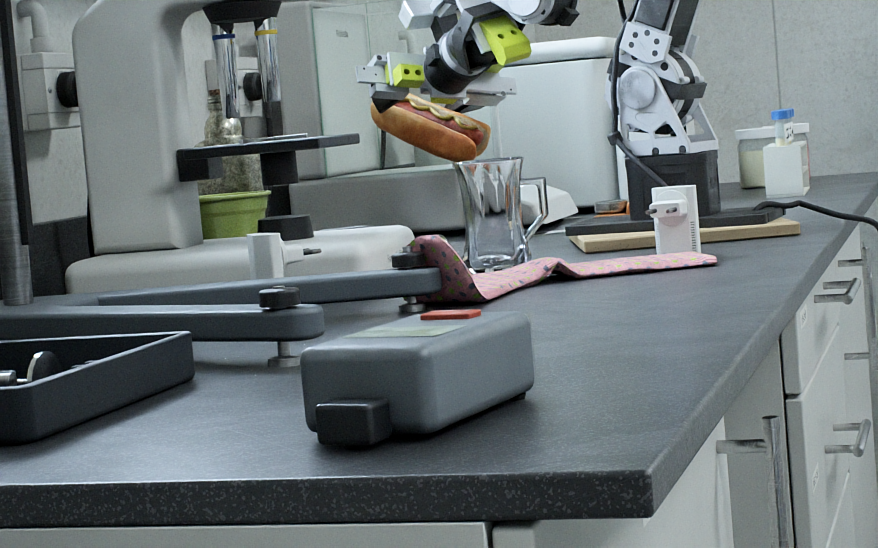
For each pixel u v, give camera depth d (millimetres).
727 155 3589
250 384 1000
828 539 1951
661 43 1738
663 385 868
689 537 1043
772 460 1155
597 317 1173
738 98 3570
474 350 804
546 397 863
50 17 1724
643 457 696
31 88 1635
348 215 2141
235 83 1533
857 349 2568
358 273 1305
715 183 1788
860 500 2436
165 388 1001
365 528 708
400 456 743
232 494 724
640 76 1752
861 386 2603
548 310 1239
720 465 1182
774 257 1486
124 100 1524
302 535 717
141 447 822
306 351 793
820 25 3506
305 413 796
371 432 756
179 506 732
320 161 2145
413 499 700
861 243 2779
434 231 2118
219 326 1081
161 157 1522
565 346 1043
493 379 821
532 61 2338
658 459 694
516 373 845
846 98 3506
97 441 850
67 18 1756
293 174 1526
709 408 825
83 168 1769
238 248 1472
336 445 782
